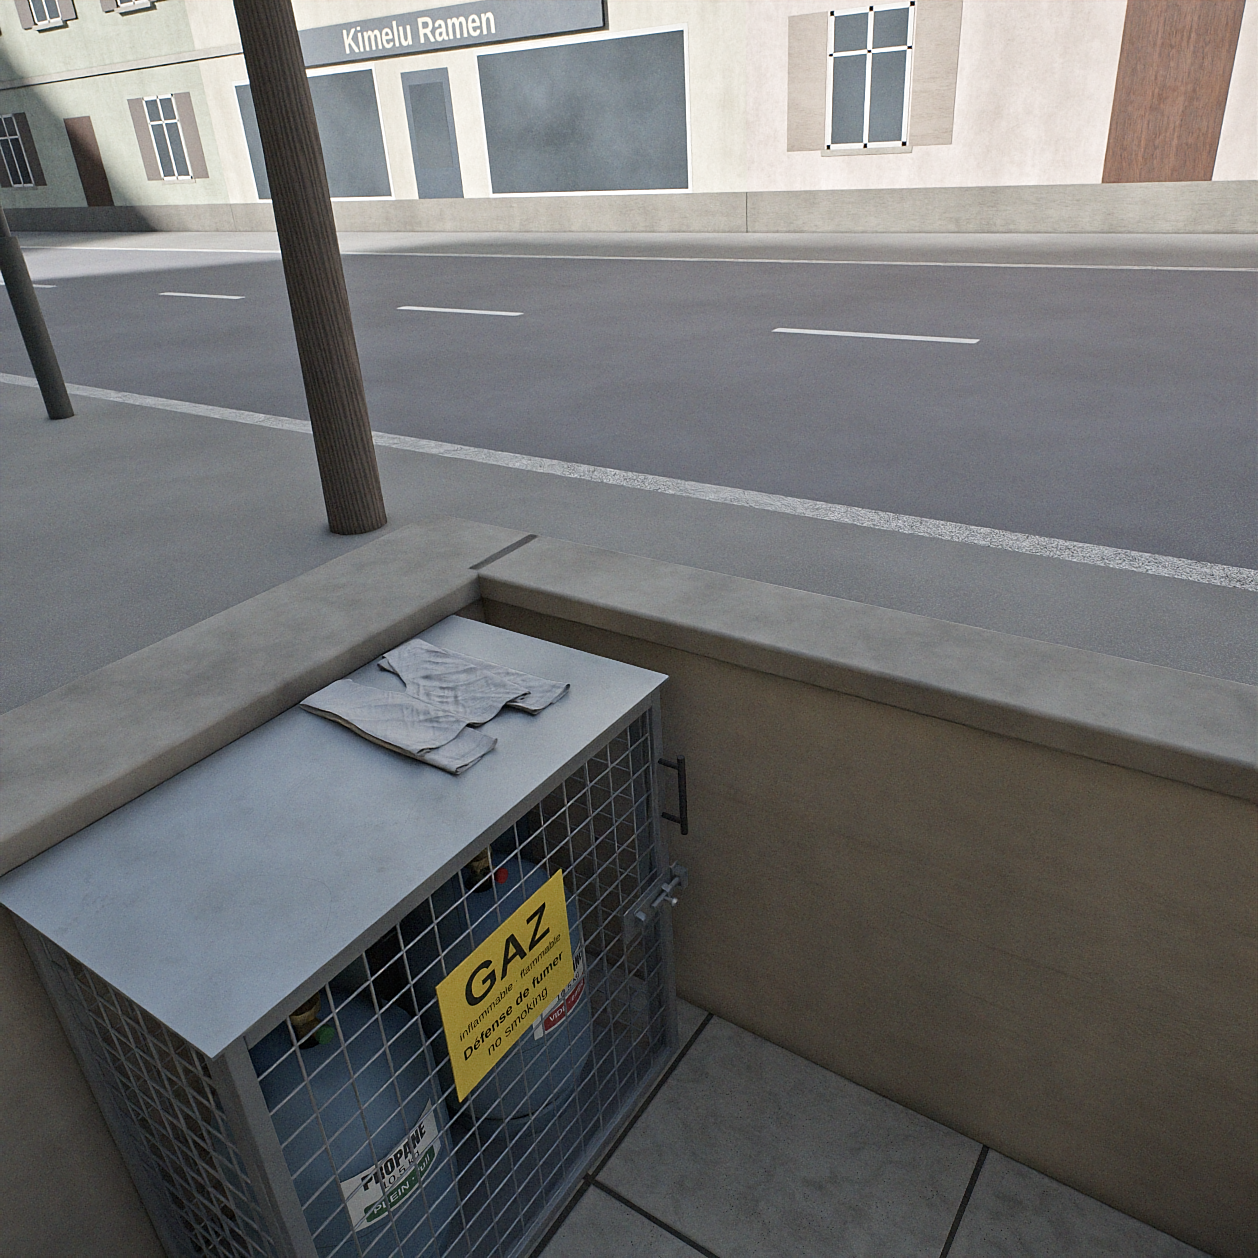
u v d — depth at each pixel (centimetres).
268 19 340.7
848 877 152.8
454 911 145.6
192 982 97.1
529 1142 165.3
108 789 122.3
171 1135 119.3
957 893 142.0
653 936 164.9
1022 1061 148.0
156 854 115.1
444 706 139.4
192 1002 94.9
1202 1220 141.1
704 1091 172.3
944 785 135.7
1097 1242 145.7
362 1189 125.9
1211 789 112.9
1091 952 133.3
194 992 96.0
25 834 114.9
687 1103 170.4
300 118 355.7
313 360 390.9
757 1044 180.2
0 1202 124.5
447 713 136.1
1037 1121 151.2
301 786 125.3
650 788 150.5
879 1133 163.1
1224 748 112.1
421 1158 132.9
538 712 137.1
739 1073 175.0
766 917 167.1
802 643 140.4
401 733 132.5
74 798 119.1
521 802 120.0
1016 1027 146.0
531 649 153.6
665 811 153.6
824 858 154.0
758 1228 150.7
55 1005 121.1
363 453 412.2
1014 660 132.4
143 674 145.4
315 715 140.4
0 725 135.1
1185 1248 144.1
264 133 357.2
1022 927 138.0
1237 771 110.3
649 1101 171.5
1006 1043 148.3
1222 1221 139.2
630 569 167.2
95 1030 119.2
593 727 132.8
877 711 137.0
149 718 134.1
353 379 399.6
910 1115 165.7
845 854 151.2
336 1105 124.8
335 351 390.9
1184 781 114.3
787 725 147.2
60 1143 129.7
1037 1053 145.7
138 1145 131.1
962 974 147.7
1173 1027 130.8
